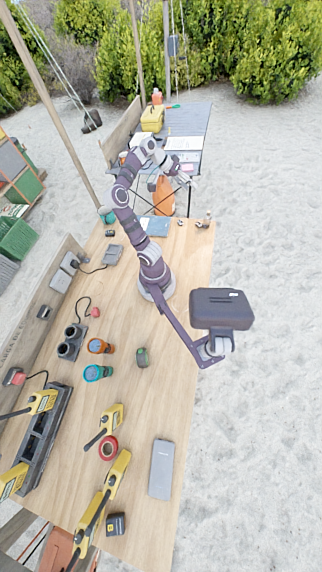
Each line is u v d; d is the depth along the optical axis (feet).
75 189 8.105
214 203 6.581
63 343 2.148
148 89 10.637
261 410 3.595
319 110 9.038
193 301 0.855
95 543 1.447
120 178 1.433
